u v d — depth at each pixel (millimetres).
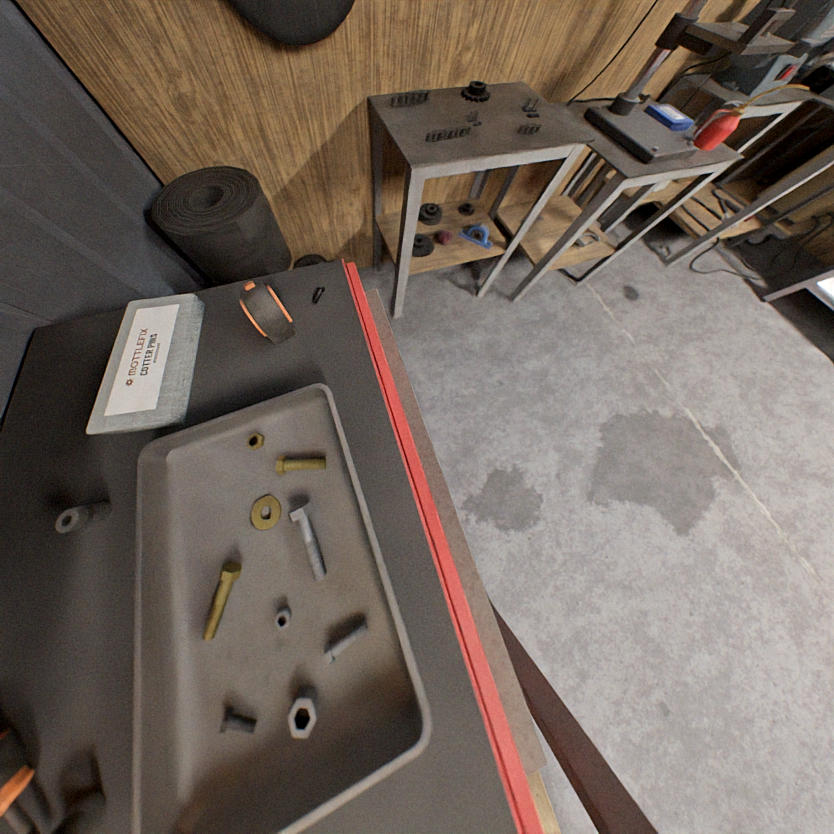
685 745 753
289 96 750
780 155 1726
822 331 1471
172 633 231
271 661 230
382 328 464
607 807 277
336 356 374
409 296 1506
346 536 276
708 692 805
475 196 1313
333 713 217
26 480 291
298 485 297
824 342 1436
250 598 250
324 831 189
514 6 713
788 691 807
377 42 700
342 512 286
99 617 241
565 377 1302
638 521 1024
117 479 295
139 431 320
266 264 863
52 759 200
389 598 226
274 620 243
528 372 1311
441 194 1260
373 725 208
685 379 1311
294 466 292
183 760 199
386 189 1143
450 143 681
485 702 234
